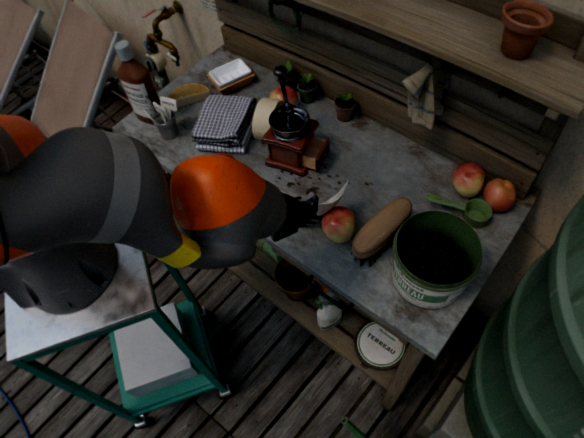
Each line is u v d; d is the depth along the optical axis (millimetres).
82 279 960
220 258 626
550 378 701
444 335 933
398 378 1286
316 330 1580
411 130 1209
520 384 802
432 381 1700
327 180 1181
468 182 1066
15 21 2275
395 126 1241
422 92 1002
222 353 1826
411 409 1649
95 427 1685
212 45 1725
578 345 601
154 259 2095
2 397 1768
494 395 946
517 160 1137
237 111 1248
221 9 1381
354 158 1215
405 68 1181
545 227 1226
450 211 1101
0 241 409
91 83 1914
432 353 916
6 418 1718
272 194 712
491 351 988
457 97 1035
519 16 775
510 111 1050
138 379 1465
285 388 1731
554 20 791
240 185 627
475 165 1079
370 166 1195
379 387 1706
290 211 789
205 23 1648
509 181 1055
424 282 864
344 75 1360
